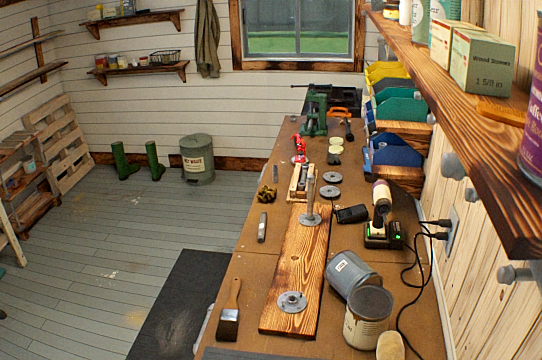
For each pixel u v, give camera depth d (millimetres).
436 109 432
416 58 645
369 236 1191
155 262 2491
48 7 3021
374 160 1256
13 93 2778
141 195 3243
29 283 2286
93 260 2511
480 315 626
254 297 1041
